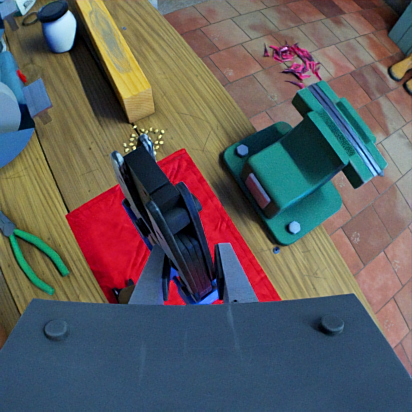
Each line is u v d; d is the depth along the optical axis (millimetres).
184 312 73
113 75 411
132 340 64
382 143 1519
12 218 416
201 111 482
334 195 445
